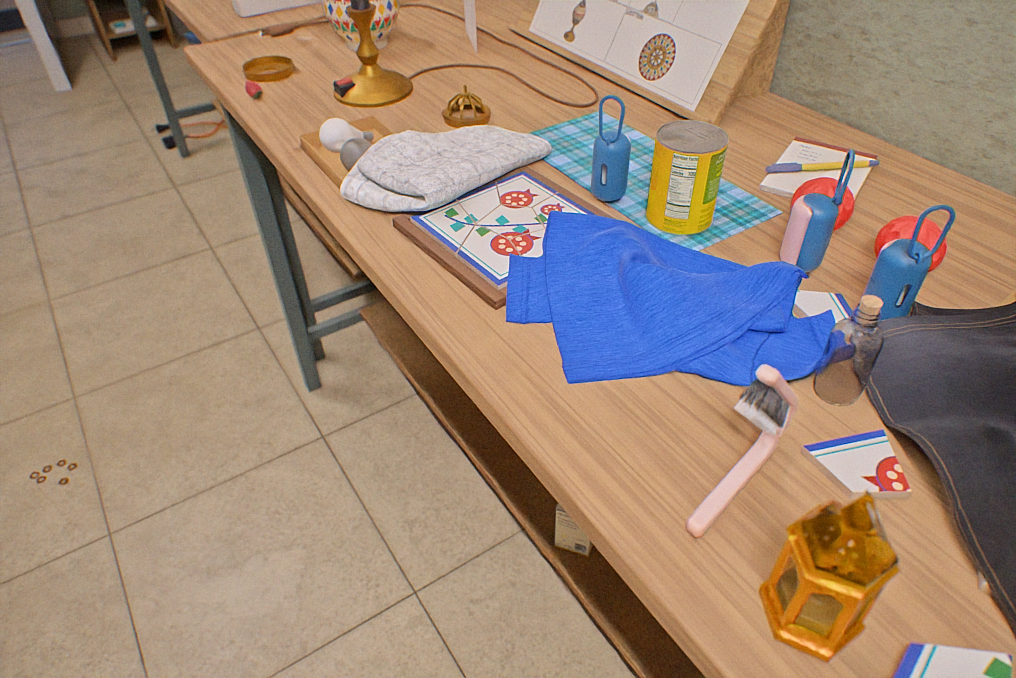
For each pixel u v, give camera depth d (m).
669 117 1.028
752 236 0.796
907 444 0.570
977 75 0.841
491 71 1.168
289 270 1.582
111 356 1.930
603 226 0.757
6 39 3.844
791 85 1.061
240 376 1.865
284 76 1.158
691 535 0.511
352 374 1.864
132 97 3.236
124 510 1.556
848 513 0.391
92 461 1.659
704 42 1.006
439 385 1.550
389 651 1.314
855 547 0.391
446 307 0.709
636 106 1.058
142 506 1.563
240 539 1.497
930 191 0.863
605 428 0.588
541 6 1.259
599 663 1.292
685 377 0.631
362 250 0.787
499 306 0.704
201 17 1.398
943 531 0.510
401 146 0.870
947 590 0.476
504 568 1.437
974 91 0.851
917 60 0.893
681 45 1.035
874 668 0.439
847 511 0.392
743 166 0.916
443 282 0.740
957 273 0.739
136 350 1.947
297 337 1.697
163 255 2.287
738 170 0.909
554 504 1.314
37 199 2.564
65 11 3.797
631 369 0.633
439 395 1.527
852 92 0.983
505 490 1.339
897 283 0.639
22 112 3.131
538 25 1.263
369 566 1.445
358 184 0.851
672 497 0.535
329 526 1.517
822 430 0.582
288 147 0.975
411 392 1.812
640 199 0.855
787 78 1.062
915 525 0.514
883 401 0.599
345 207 0.855
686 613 0.467
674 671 1.084
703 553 0.500
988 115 0.848
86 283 2.180
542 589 1.402
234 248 2.311
